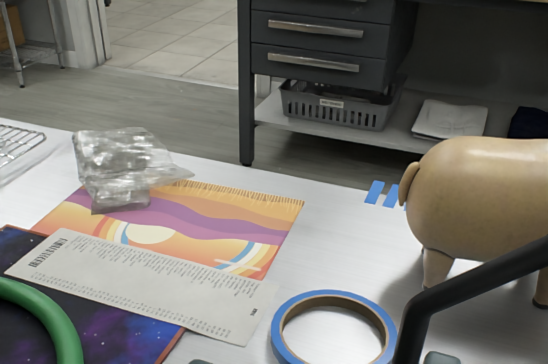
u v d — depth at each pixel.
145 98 2.789
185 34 3.695
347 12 1.751
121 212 0.588
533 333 0.450
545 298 0.465
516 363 0.424
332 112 2.168
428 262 0.468
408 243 0.549
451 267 0.469
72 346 0.409
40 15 3.053
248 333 0.446
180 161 0.682
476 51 2.338
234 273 0.508
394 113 2.202
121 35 3.662
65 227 0.565
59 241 0.540
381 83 1.833
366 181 2.136
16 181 0.639
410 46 2.237
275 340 0.426
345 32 1.752
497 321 0.461
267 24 1.867
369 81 1.844
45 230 0.560
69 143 0.719
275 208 0.598
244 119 2.099
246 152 2.176
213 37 3.646
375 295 0.486
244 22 1.893
